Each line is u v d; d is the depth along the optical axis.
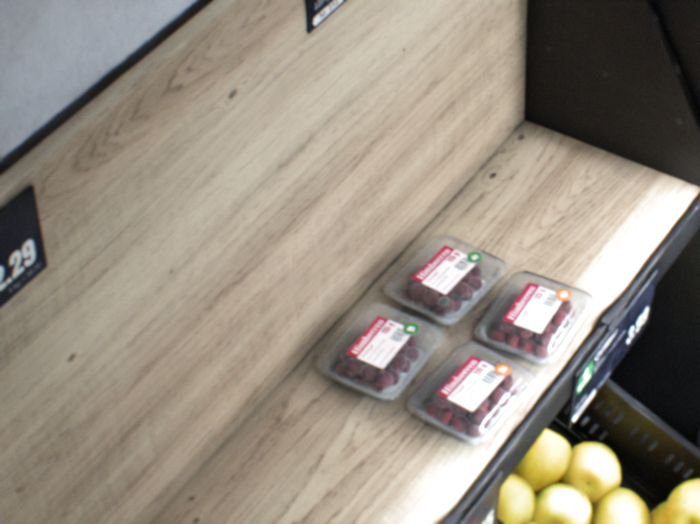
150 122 1.808
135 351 1.928
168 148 1.851
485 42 2.409
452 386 2.179
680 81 2.425
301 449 2.159
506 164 2.536
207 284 2.008
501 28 2.437
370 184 2.263
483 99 2.464
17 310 1.724
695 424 2.789
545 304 2.281
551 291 2.297
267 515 2.088
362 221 2.278
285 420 2.192
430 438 2.175
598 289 2.361
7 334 1.724
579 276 2.378
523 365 2.263
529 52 2.530
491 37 2.419
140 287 1.894
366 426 2.187
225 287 2.043
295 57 2.004
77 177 1.735
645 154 2.527
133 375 1.940
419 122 2.321
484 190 2.496
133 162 1.806
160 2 1.842
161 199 1.871
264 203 2.055
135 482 2.019
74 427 1.877
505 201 2.481
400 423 2.191
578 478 2.625
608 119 2.525
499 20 2.423
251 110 1.963
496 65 2.463
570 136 2.581
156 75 1.789
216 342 2.068
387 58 2.189
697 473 2.630
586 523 2.580
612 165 2.538
